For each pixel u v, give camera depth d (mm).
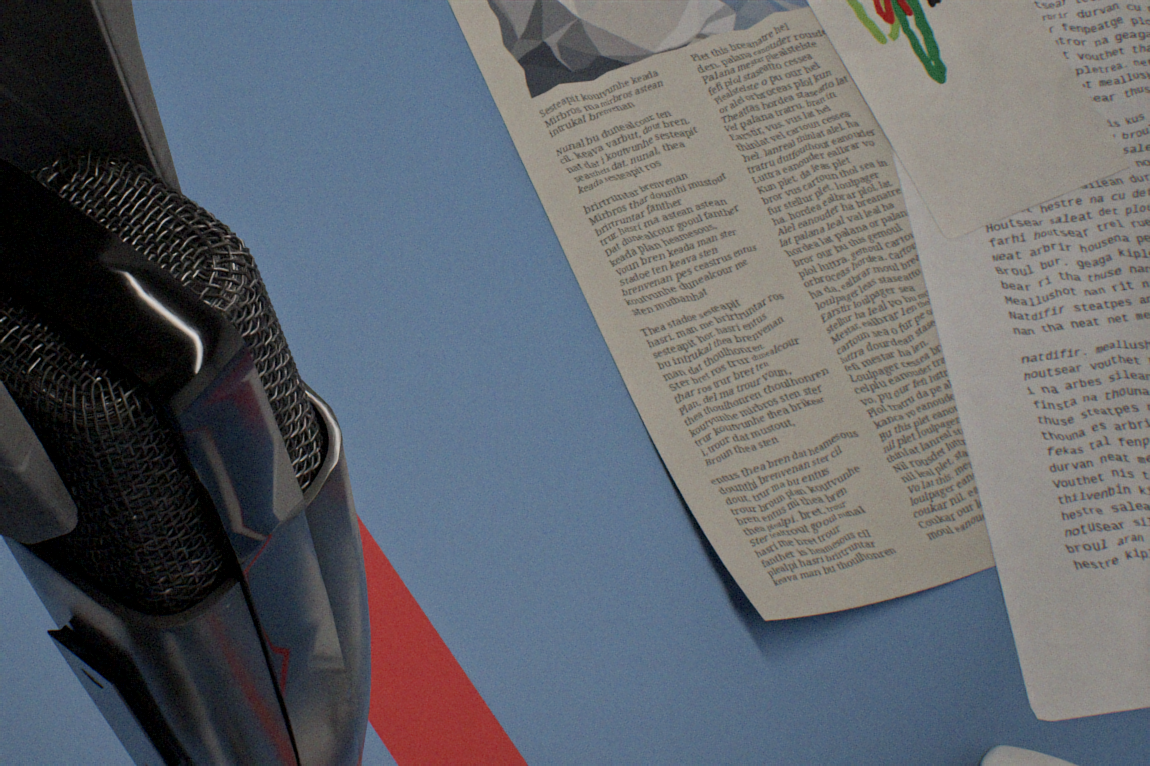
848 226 940
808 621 886
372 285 930
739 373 918
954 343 922
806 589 881
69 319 431
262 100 957
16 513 442
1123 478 904
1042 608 887
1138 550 895
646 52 965
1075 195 944
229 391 434
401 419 912
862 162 949
